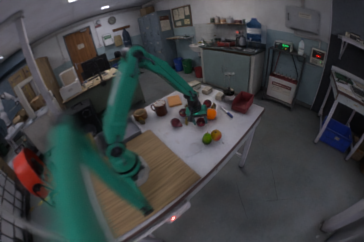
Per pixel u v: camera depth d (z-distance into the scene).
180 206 0.525
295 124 1.662
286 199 0.941
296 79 1.769
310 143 1.341
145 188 0.561
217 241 0.815
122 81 0.392
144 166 0.605
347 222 0.311
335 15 0.780
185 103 1.085
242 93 0.989
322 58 1.248
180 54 3.872
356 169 0.753
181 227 0.962
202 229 0.925
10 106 2.060
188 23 2.997
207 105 0.967
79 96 1.798
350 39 0.652
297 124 1.653
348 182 0.717
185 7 2.754
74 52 3.165
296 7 1.155
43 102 1.863
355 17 0.513
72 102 1.745
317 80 1.531
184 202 0.538
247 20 1.978
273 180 1.141
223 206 1.064
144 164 0.617
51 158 0.092
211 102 0.977
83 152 0.192
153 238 0.724
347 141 0.939
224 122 0.853
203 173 0.602
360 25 0.504
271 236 0.722
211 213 1.032
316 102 1.691
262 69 2.259
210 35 2.771
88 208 0.067
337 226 0.391
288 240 0.630
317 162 1.106
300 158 1.232
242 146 1.573
